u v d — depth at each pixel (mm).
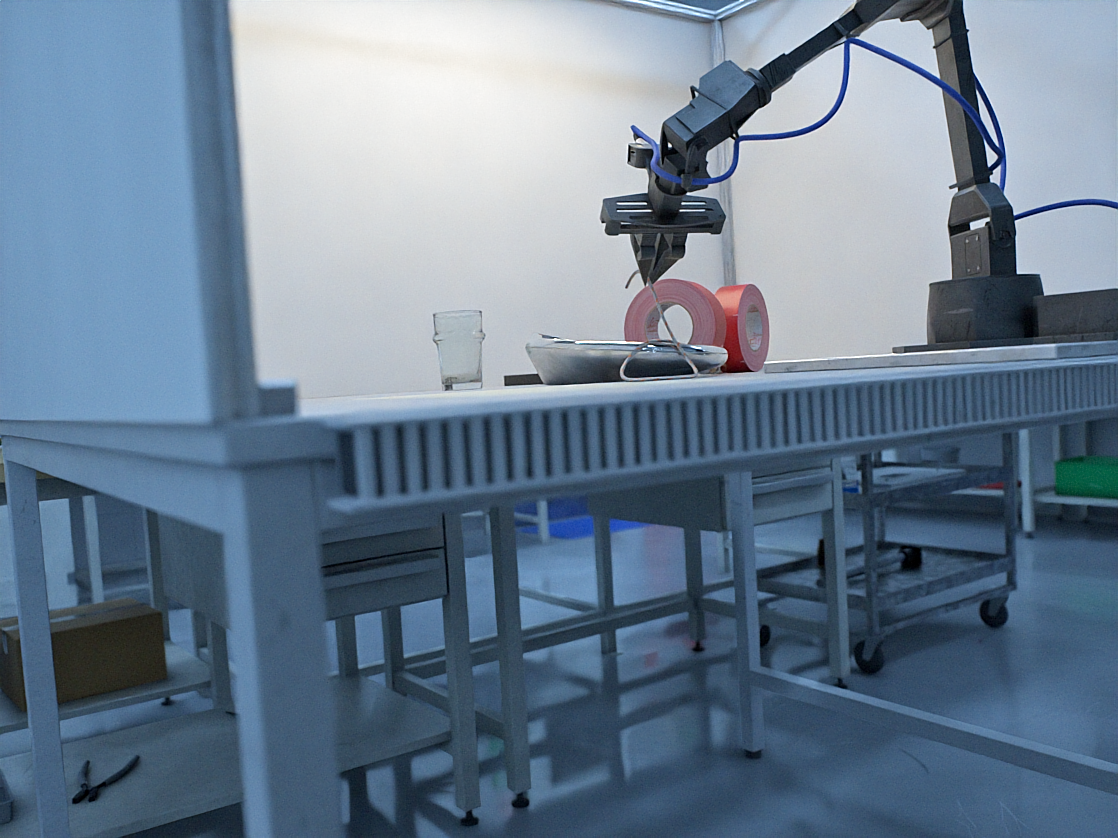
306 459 502
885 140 1947
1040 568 4156
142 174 532
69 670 2432
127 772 1931
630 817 2064
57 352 832
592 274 2101
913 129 1893
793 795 2120
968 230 1206
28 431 1095
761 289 2251
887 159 1947
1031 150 1704
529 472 534
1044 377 822
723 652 3225
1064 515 5340
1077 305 1033
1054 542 4692
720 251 2312
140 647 2542
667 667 3099
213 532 1896
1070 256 1664
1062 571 4074
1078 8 1617
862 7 1103
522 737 2139
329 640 3684
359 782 2333
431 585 2005
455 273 1913
